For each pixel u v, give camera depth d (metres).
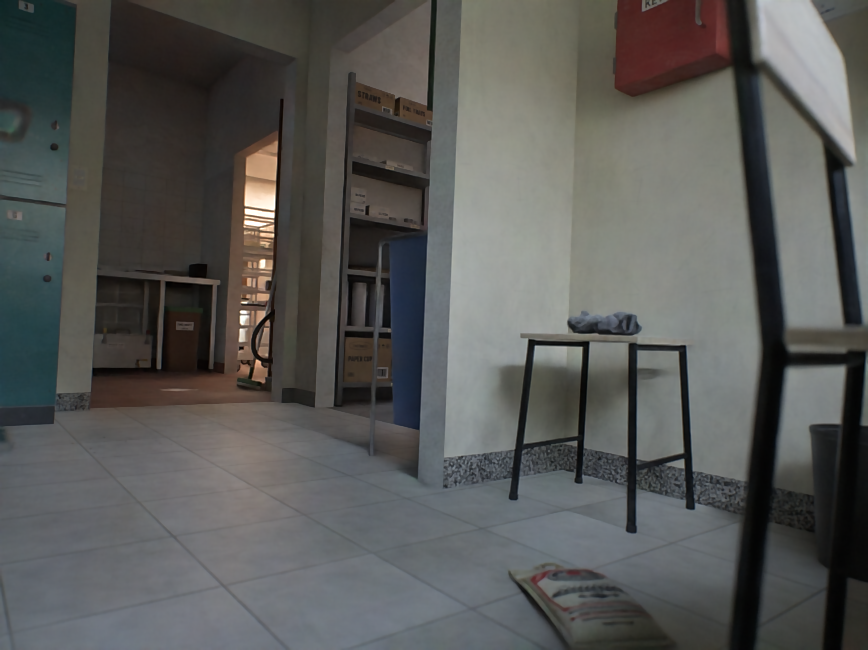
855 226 1.447
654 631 0.903
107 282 6.002
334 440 2.491
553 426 2.066
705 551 1.321
